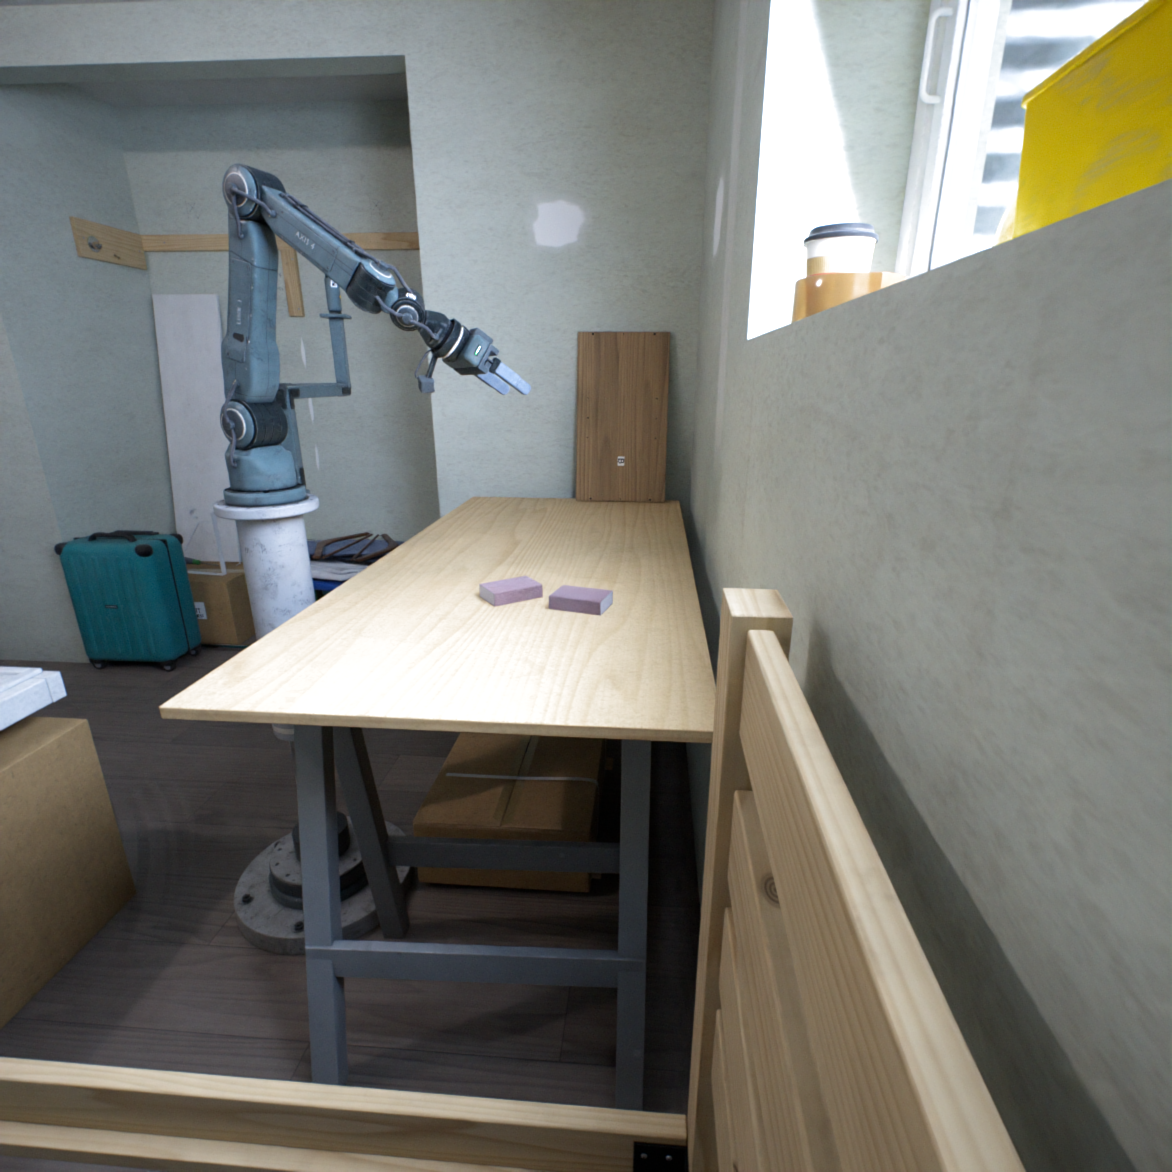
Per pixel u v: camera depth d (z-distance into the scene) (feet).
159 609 8.073
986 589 0.851
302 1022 3.872
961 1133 0.517
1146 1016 0.564
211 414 9.600
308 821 3.248
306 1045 3.739
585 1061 3.661
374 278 3.163
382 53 6.198
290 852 4.736
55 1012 3.923
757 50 3.071
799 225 2.959
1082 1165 0.639
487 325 6.909
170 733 6.962
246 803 5.837
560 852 4.055
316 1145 2.489
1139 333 0.595
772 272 3.029
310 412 9.780
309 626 3.548
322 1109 2.419
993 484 0.842
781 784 1.113
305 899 3.304
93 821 4.416
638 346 6.791
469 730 2.610
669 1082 3.555
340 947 3.327
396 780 6.180
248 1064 3.635
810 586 1.776
